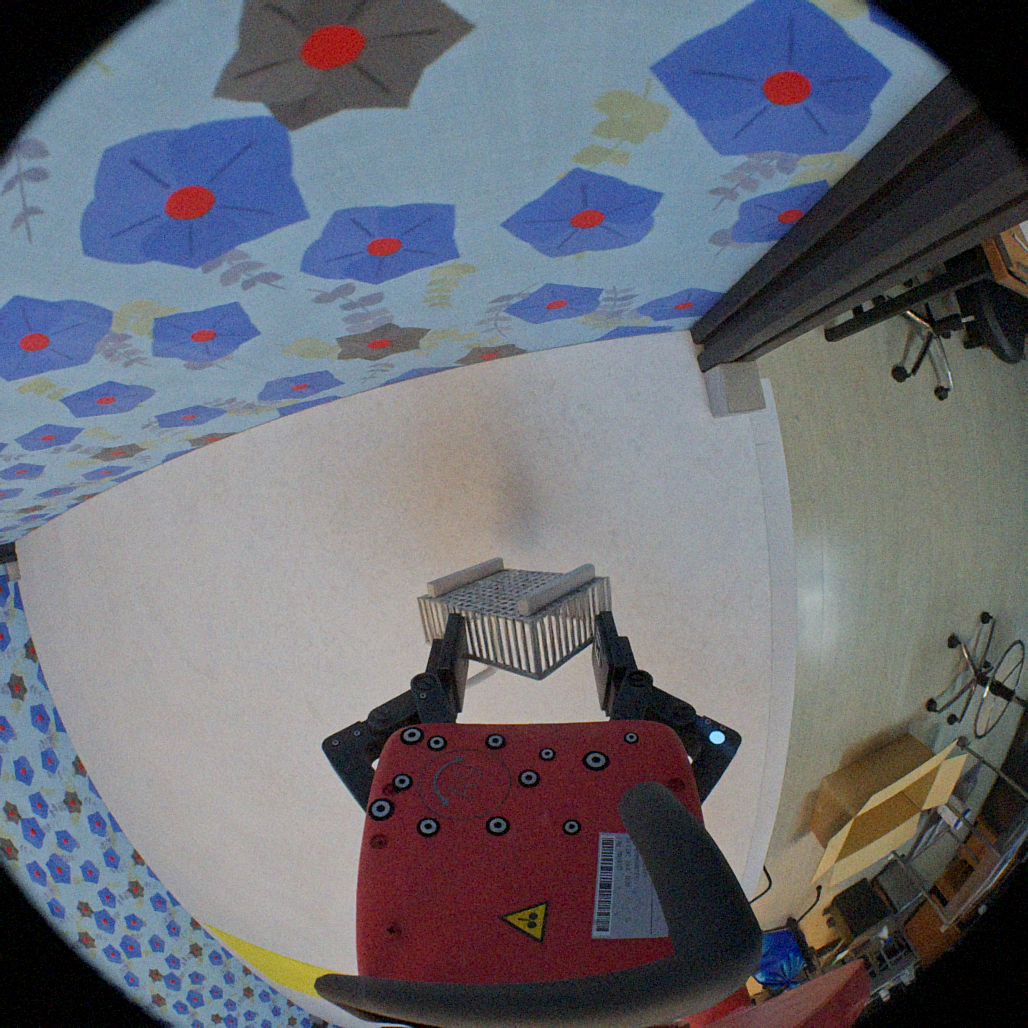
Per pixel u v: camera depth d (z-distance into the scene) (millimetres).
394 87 64
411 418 349
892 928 1166
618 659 163
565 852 83
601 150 102
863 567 1032
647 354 331
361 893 72
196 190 72
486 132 89
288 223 108
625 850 82
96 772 459
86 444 218
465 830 90
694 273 210
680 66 60
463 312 231
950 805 715
